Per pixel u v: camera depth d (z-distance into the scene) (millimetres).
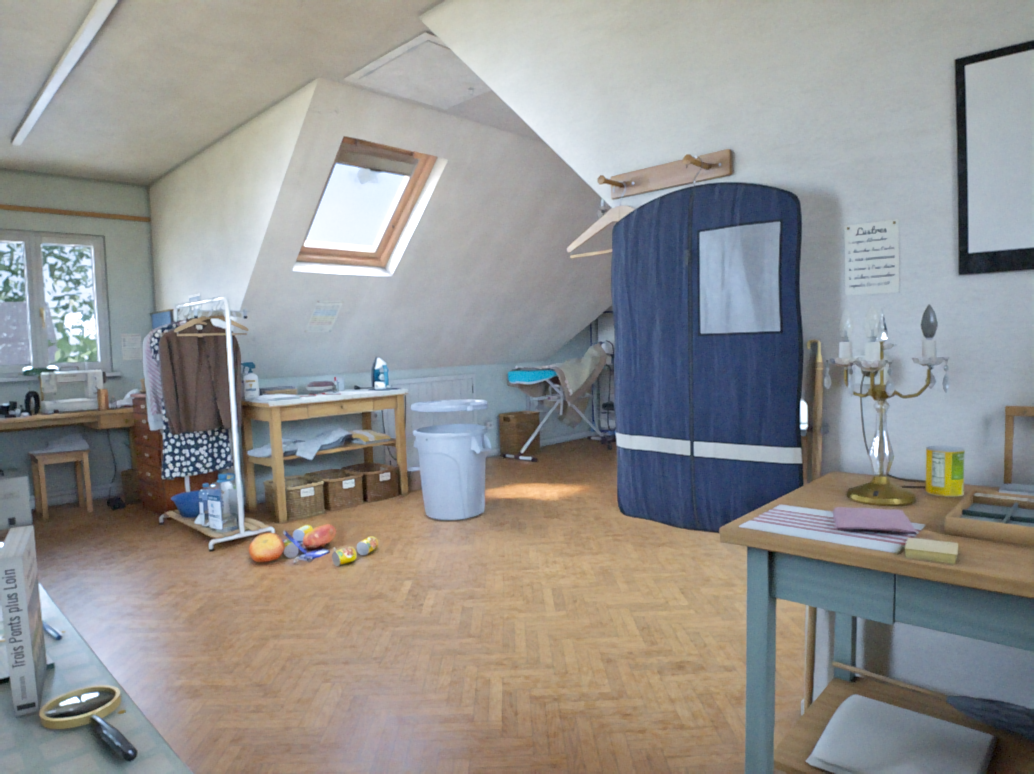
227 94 3495
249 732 1869
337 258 4493
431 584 3050
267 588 3047
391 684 2137
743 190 1719
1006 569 947
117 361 5166
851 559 1074
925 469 1562
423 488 4261
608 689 2064
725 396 1777
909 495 1352
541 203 5094
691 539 3597
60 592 3023
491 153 4412
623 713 1923
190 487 4468
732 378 1759
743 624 2495
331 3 2611
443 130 4044
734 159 1842
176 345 3892
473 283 5365
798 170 1721
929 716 1429
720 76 1849
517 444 6397
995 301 1437
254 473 4546
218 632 2565
